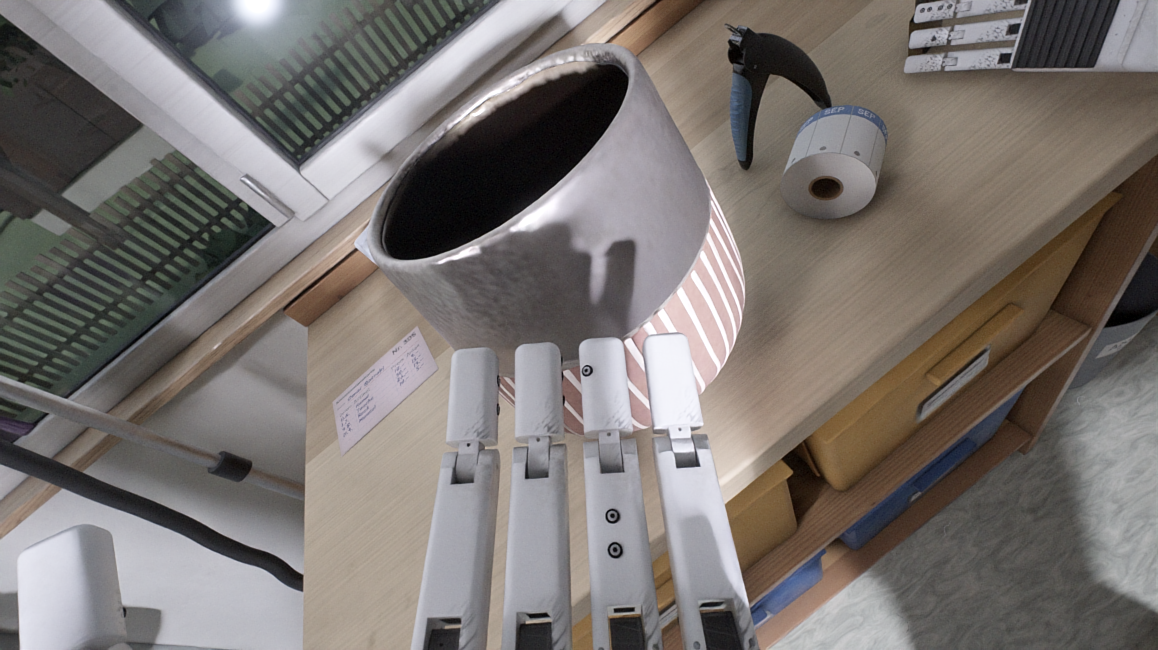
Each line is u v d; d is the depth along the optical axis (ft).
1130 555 2.598
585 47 0.860
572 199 0.614
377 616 1.227
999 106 1.215
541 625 0.331
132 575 2.996
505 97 1.002
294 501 3.246
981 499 3.038
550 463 0.401
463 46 2.290
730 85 1.892
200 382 2.516
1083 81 1.140
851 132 1.121
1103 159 1.009
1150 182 1.497
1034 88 1.196
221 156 2.113
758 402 1.066
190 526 1.986
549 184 1.204
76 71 1.827
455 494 0.389
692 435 0.419
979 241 1.036
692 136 1.811
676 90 2.080
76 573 0.335
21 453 1.633
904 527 2.886
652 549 1.029
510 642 0.318
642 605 0.326
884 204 1.211
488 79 2.485
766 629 2.921
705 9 2.426
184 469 2.752
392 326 2.080
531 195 1.212
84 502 2.597
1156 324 3.126
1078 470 2.898
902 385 1.564
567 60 0.904
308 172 2.294
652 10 2.399
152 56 1.844
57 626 0.315
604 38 2.364
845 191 1.172
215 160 2.166
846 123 1.138
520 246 0.625
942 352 1.569
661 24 2.458
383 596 1.255
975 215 1.075
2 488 2.538
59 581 0.331
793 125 1.563
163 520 1.920
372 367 1.954
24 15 1.696
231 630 3.677
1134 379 3.018
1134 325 2.505
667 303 0.768
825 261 1.197
